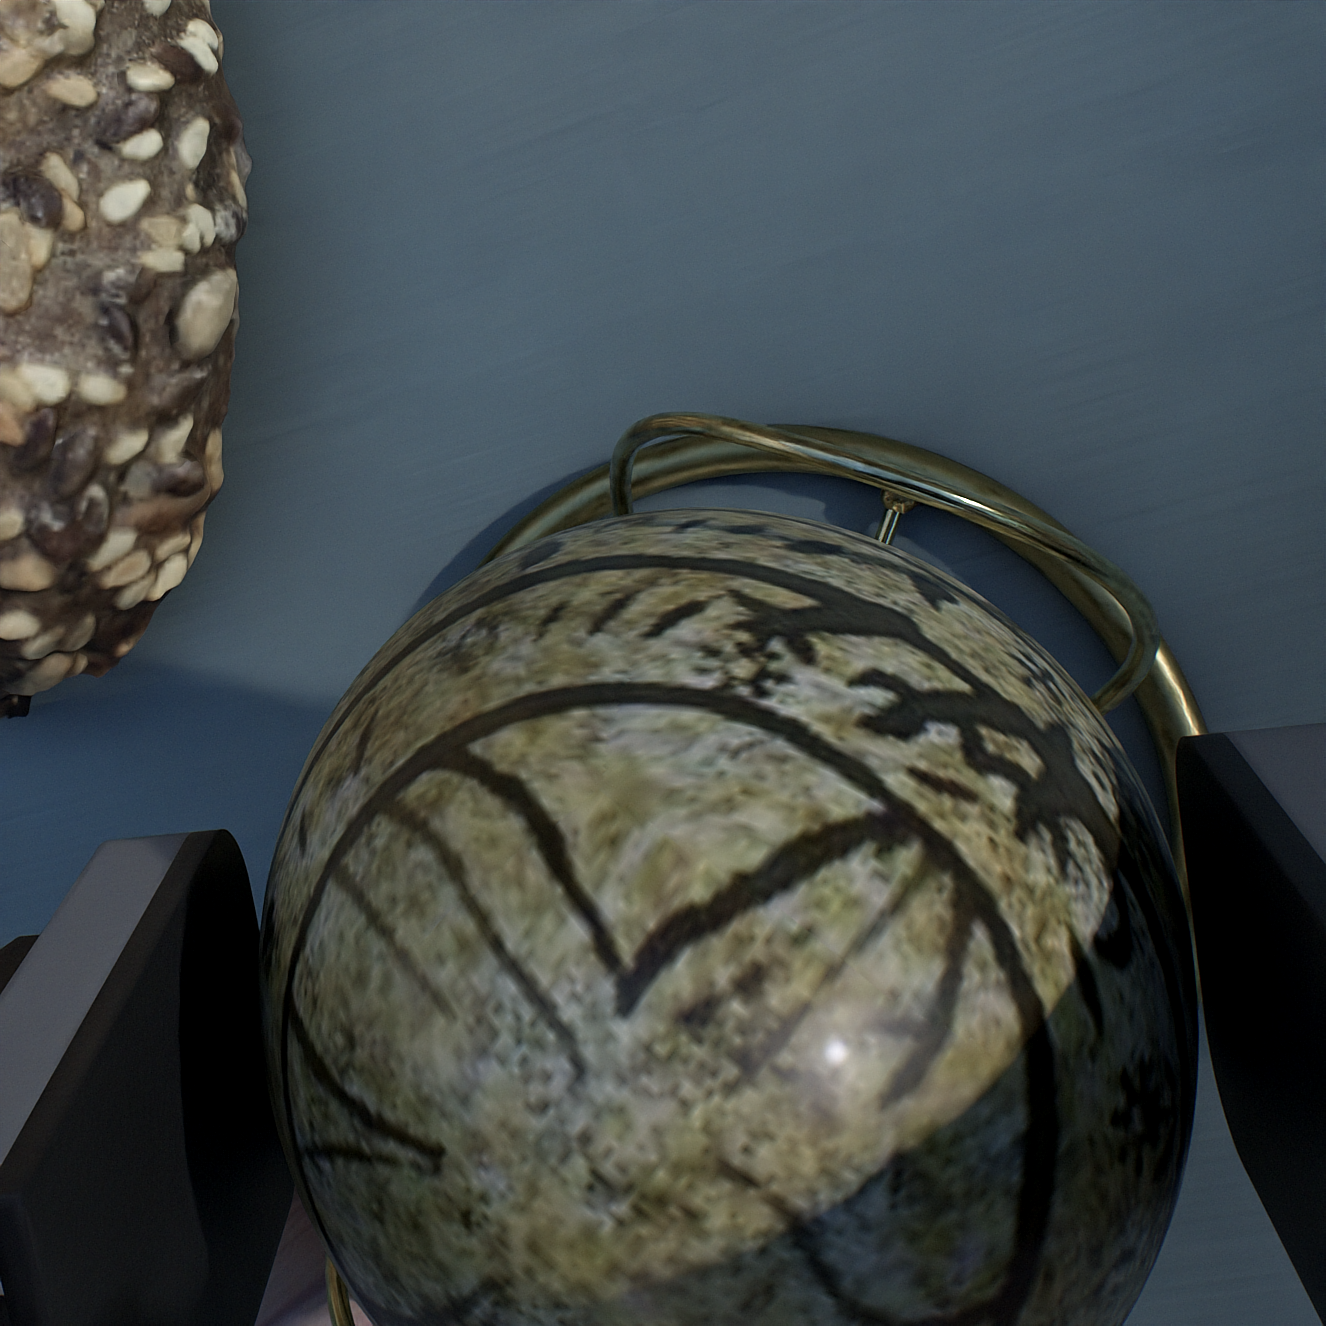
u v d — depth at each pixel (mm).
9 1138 76
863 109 143
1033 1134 76
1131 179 136
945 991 76
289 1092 89
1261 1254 131
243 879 107
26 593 147
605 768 82
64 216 140
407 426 155
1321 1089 77
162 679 163
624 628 90
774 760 81
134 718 164
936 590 98
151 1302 84
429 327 155
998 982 77
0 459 143
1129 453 135
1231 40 133
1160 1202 82
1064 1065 77
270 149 160
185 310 144
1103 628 133
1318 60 131
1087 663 136
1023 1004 77
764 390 145
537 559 102
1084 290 137
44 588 147
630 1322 74
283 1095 90
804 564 95
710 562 95
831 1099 73
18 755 168
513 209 152
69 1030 85
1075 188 137
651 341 148
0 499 143
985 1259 75
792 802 79
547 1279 75
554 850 80
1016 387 138
